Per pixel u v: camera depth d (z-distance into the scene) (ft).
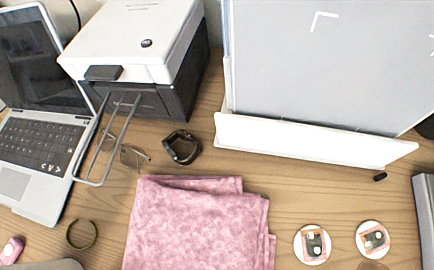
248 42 0.523
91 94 1.038
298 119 0.814
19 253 0.863
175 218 0.850
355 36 0.429
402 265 0.769
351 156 0.889
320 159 0.994
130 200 0.999
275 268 0.825
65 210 0.983
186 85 1.025
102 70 0.773
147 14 0.889
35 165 1.077
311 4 0.389
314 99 0.680
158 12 0.889
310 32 0.453
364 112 0.676
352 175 0.988
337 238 0.859
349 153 0.866
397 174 0.968
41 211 0.946
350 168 1.005
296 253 0.834
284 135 0.837
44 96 1.122
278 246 0.867
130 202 0.994
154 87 0.928
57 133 1.174
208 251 0.784
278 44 0.509
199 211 0.869
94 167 1.093
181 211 0.868
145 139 1.155
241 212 0.863
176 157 0.979
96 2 1.275
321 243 0.833
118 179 1.053
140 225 0.834
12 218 0.967
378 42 0.424
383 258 0.794
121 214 0.967
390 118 0.668
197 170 1.054
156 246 0.799
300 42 0.487
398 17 0.356
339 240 0.854
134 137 1.166
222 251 0.780
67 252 0.882
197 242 0.801
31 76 1.006
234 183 0.954
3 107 1.509
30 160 1.096
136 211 0.859
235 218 0.845
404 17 0.352
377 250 0.792
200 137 1.139
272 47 0.522
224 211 0.866
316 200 0.947
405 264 0.769
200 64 1.202
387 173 0.975
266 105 0.773
